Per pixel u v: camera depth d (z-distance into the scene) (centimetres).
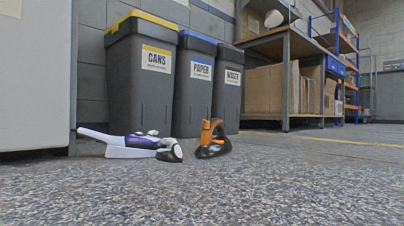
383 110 448.2
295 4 309.4
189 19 172.6
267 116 182.8
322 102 231.7
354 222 28.3
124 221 27.6
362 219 29.1
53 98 60.3
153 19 102.2
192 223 27.4
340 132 185.4
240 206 32.7
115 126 113.1
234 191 39.0
